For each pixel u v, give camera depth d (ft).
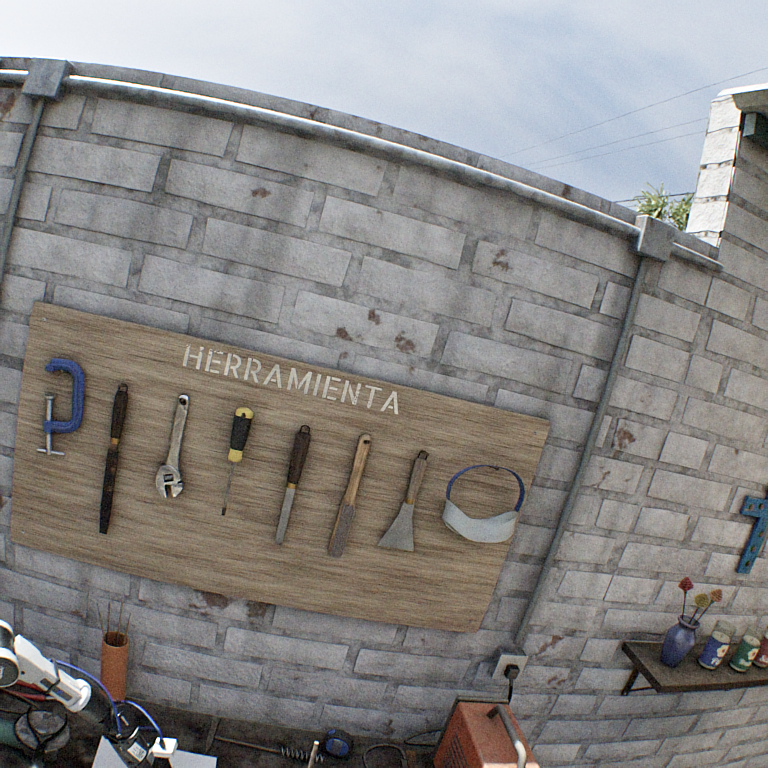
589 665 4.567
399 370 3.780
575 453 4.084
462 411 3.828
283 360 3.600
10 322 3.366
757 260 3.983
